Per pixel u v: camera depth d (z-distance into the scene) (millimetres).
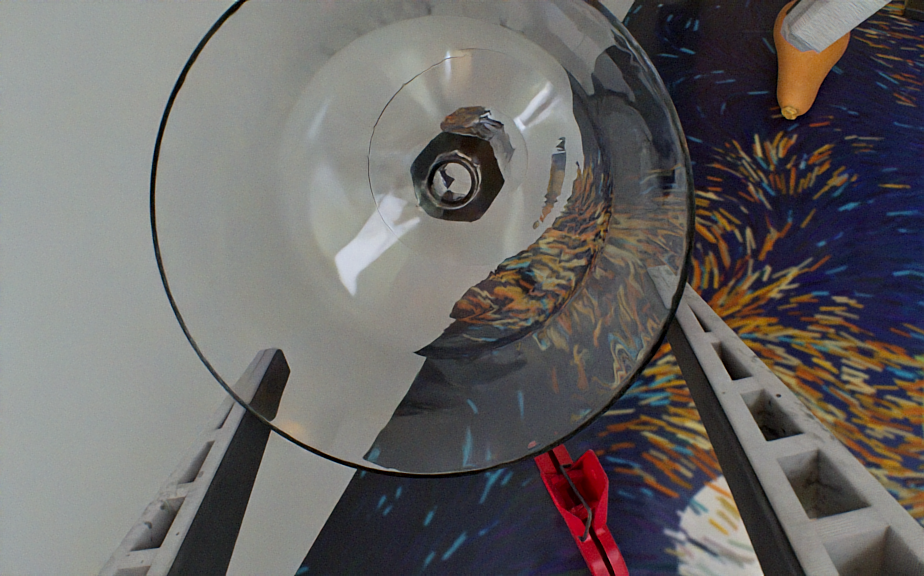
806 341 480
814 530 69
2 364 219
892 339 469
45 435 242
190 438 317
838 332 479
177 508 101
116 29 222
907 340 467
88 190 232
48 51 202
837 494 77
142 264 263
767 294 506
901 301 484
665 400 473
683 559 412
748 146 589
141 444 289
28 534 245
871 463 424
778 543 70
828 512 80
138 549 92
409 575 432
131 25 226
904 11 652
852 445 433
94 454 266
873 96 601
